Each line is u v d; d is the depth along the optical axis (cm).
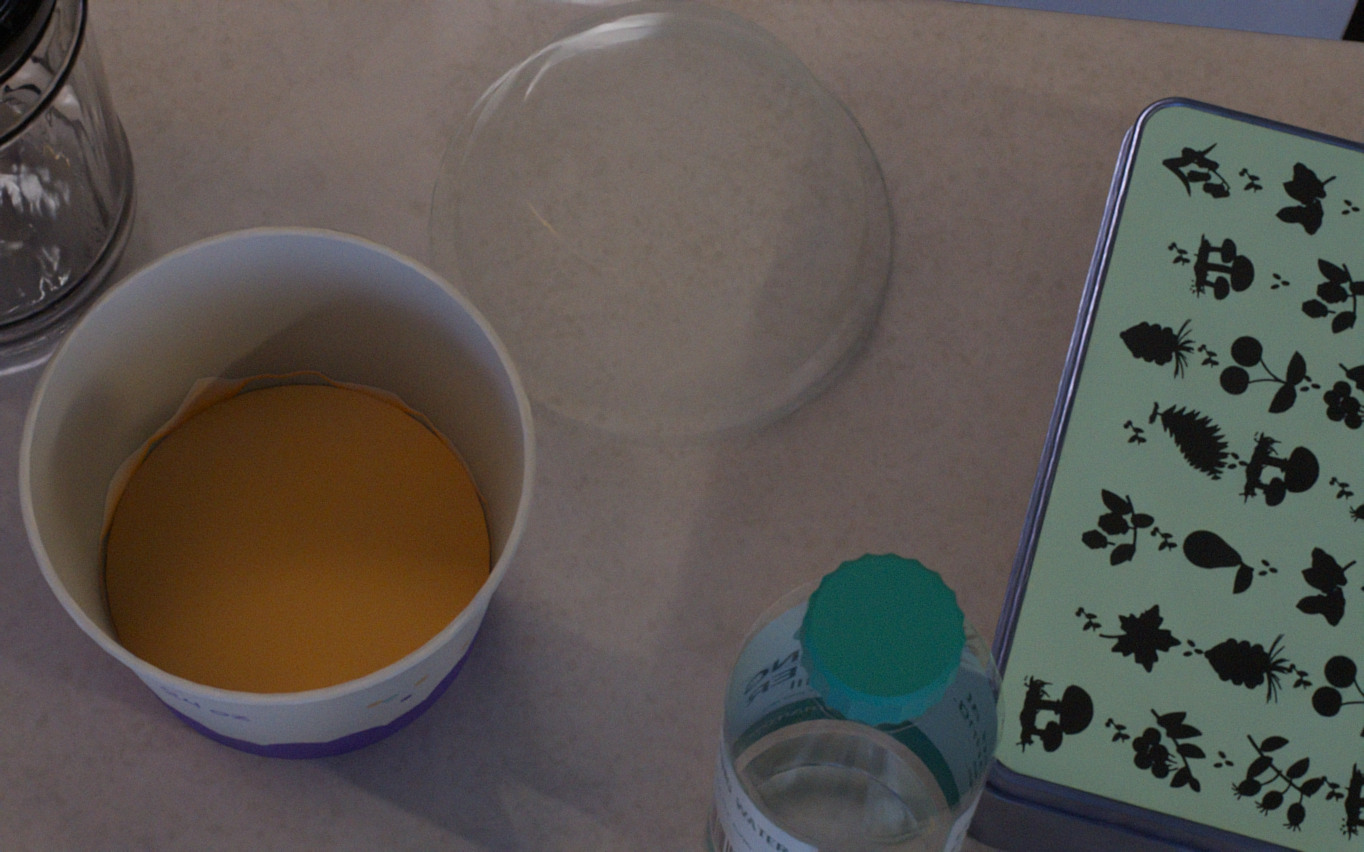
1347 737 89.3
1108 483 91.7
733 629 96.5
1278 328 93.5
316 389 97.0
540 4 103.6
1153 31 103.9
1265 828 88.3
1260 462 92.1
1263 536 91.3
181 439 96.3
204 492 95.8
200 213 100.7
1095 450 92.0
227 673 93.9
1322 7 133.1
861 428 98.8
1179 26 104.3
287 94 102.2
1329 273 94.2
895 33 103.6
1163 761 88.9
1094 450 92.0
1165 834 88.9
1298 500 91.7
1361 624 90.5
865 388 99.3
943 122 102.5
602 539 97.4
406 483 96.1
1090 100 102.9
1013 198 101.7
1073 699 89.5
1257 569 90.9
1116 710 89.4
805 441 98.6
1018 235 101.2
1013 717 89.2
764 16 103.7
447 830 94.1
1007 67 103.3
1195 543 91.2
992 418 99.1
